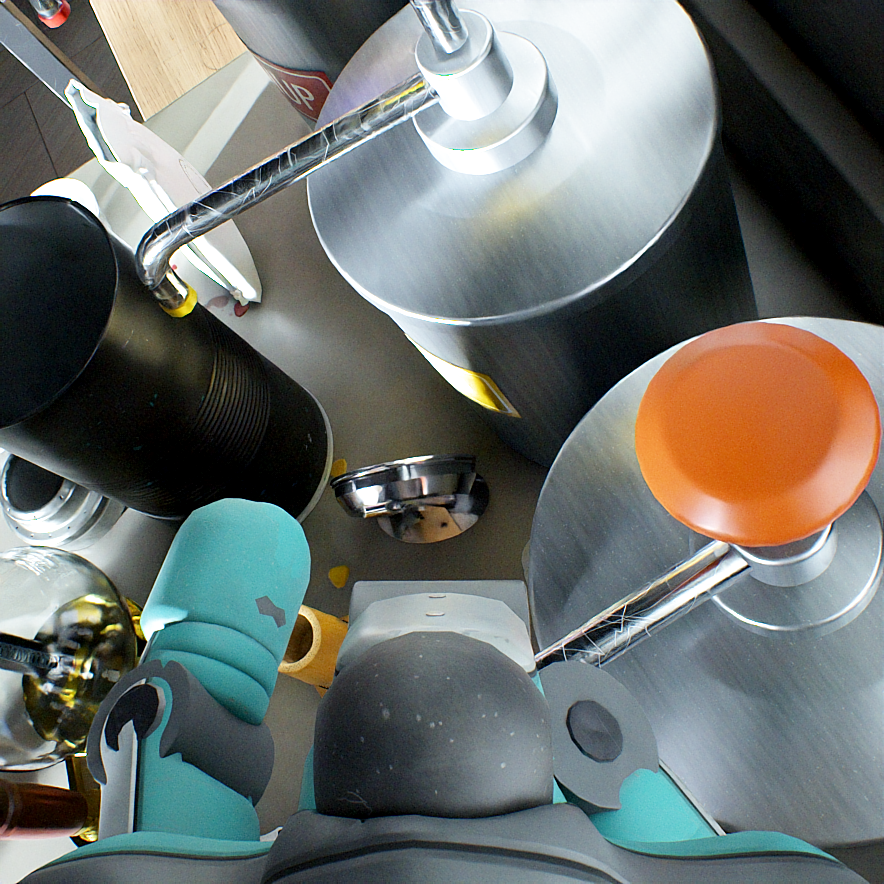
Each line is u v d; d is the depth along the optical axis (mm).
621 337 407
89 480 488
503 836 100
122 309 432
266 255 663
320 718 111
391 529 573
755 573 284
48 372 540
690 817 162
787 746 294
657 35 385
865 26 400
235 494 538
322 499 594
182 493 517
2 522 669
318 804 110
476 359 419
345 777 105
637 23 389
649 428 222
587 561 331
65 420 435
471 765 103
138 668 196
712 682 304
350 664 114
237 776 189
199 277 676
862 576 283
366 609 140
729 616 300
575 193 372
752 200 561
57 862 124
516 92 371
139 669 196
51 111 2144
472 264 380
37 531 620
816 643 296
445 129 377
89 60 2152
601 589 326
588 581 329
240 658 194
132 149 563
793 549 267
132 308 438
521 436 508
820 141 451
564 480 345
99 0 1340
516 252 375
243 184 371
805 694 294
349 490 515
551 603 334
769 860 115
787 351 214
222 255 612
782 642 299
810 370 211
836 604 284
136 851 121
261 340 644
